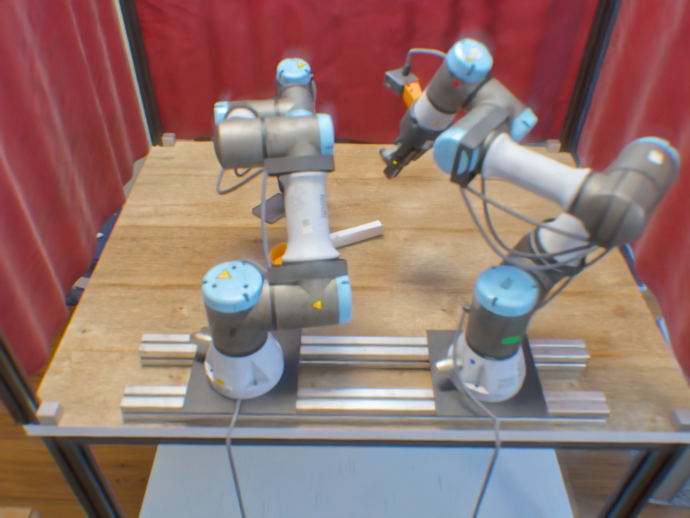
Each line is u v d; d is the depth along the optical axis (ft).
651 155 2.512
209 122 5.351
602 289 4.050
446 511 5.069
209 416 3.206
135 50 4.738
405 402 3.192
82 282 7.514
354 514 5.036
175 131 5.348
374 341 3.503
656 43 4.022
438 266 4.194
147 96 5.003
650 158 2.495
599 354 3.629
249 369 3.094
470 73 2.816
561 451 6.355
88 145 4.130
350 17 4.718
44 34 3.522
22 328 3.259
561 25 4.741
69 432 3.241
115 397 3.340
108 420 3.230
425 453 5.469
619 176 2.406
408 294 3.983
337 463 5.380
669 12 3.856
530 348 3.462
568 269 2.985
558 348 3.517
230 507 5.063
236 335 2.924
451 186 4.925
